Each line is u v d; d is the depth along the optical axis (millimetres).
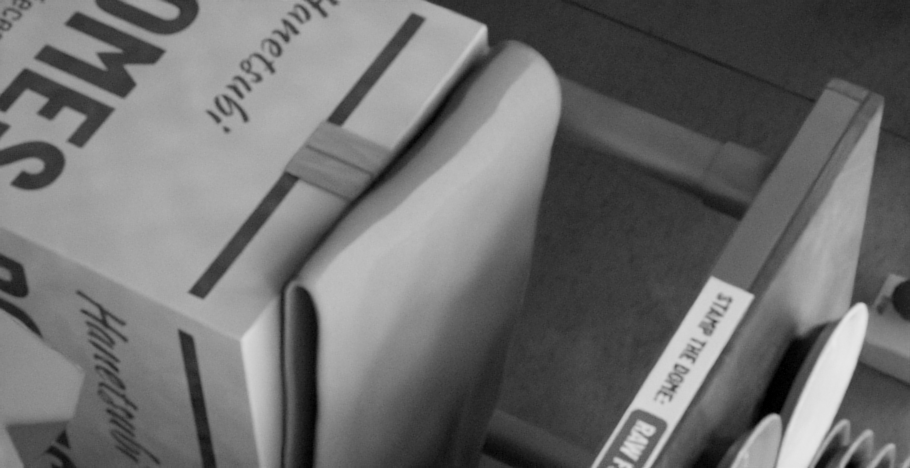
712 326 1507
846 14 2484
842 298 1770
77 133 1548
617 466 1450
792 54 2455
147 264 1481
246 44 1592
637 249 2319
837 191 1596
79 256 1486
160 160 1532
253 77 1574
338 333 1466
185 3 1616
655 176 1660
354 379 1522
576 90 1678
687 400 1476
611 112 1665
